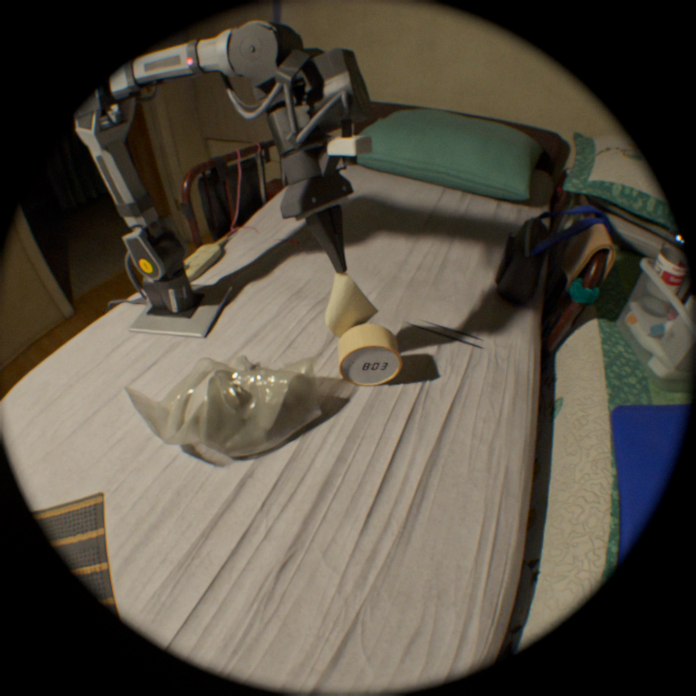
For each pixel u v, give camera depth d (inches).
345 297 17.62
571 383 21.72
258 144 36.74
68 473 15.14
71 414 17.79
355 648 10.83
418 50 45.88
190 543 13.41
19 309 52.75
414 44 45.46
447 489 15.69
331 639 11.06
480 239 33.01
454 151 35.75
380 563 13.23
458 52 43.42
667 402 18.40
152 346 22.25
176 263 22.19
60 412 17.82
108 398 18.86
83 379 19.85
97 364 20.89
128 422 17.73
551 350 26.44
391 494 15.50
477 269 30.28
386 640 11.06
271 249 32.76
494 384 20.67
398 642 10.99
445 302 26.98
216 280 28.41
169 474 15.70
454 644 10.83
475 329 24.88
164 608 11.32
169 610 11.29
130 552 12.81
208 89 64.40
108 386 19.55
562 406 21.36
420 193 39.19
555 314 27.49
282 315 25.15
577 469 16.47
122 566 12.30
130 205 18.10
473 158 34.83
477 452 17.20
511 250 26.29
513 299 26.61
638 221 29.57
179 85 64.71
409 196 38.82
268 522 14.35
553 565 13.71
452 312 26.09
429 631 11.26
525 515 15.26
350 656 10.61
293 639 11.00
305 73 11.15
